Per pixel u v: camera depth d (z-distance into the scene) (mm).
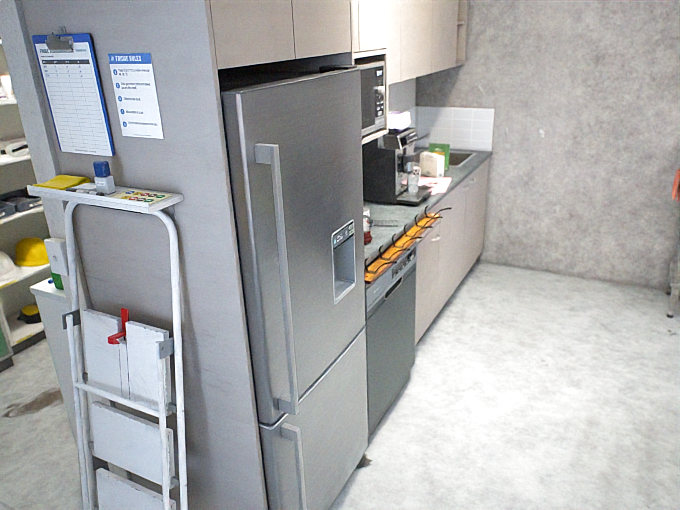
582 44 3615
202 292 1589
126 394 1745
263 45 1458
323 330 1890
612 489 2300
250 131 1381
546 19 3660
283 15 1517
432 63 3375
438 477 2395
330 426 2060
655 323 3507
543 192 4065
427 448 2559
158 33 1334
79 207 1710
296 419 1820
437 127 4251
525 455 2496
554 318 3611
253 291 1526
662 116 3553
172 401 1848
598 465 2424
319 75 1656
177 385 1629
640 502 2234
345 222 1922
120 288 1760
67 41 1462
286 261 1510
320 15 1684
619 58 3548
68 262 1744
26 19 1525
